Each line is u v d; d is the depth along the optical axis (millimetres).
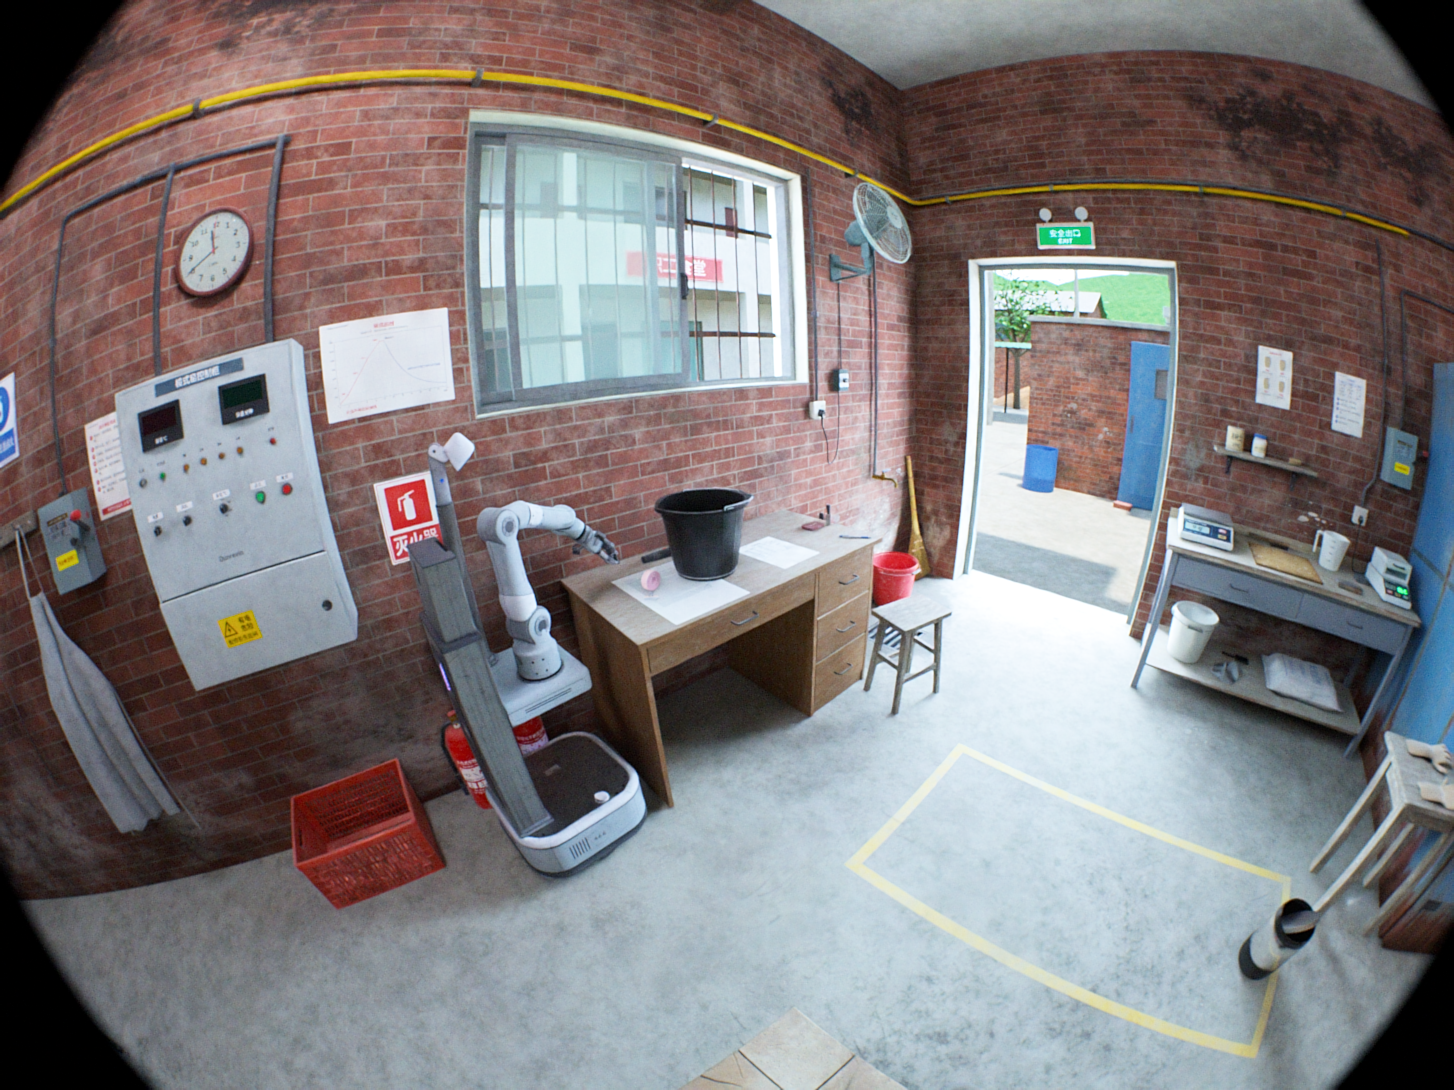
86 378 417
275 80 541
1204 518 1650
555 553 1715
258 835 974
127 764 555
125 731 564
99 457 513
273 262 822
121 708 590
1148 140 1428
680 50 1425
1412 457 685
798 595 1783
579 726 1936
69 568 409
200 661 744
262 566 885
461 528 1457
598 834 1294
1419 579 654
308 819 1112
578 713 1921
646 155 1604
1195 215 1424
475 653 1024
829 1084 367
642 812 1455
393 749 1383
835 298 2399
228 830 878
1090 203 1861
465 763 1425
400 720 1397
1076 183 1870
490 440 1462
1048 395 5409
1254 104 797
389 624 1335
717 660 2413
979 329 2797
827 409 2544
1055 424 5440
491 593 1574
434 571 934
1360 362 903
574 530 1381
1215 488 1787
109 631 575
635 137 1518
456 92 990
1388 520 901
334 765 1222
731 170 1888
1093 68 1426
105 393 493
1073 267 2200
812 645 1933
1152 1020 501
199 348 726
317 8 477
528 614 1197
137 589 669
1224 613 1828
